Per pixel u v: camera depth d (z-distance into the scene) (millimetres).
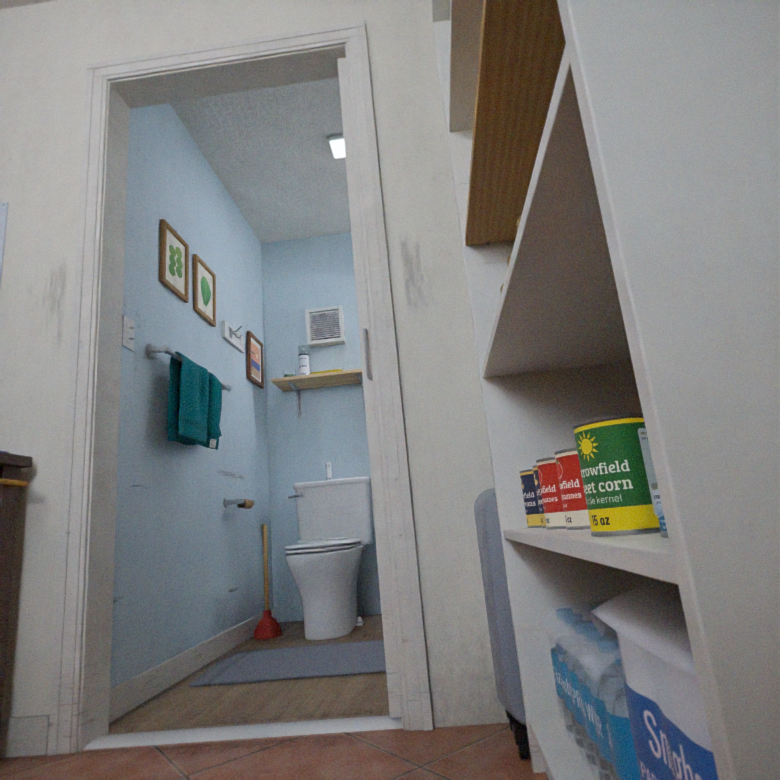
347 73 1759
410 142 1675
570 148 467
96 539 1505
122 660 1658
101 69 1838
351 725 1338
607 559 416
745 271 302
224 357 2780
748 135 322
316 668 1928
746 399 286
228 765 1182
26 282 1684
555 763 851
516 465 1153
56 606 1422
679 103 331
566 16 361
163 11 1892
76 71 1864
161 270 2173
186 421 2068
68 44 1896
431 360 1504
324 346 3465
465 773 1042
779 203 310
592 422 525
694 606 267
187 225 2498
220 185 3003
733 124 324
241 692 1740
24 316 1656
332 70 1875
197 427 2119
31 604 1447
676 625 471
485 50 750
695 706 437
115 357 1694
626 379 1175
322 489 3047
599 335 982
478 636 1328
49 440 1553
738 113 326
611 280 748
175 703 1686
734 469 278
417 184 1638
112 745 1363
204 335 2555
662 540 389
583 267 699
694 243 309
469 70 1178
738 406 286
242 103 2488
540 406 1178
